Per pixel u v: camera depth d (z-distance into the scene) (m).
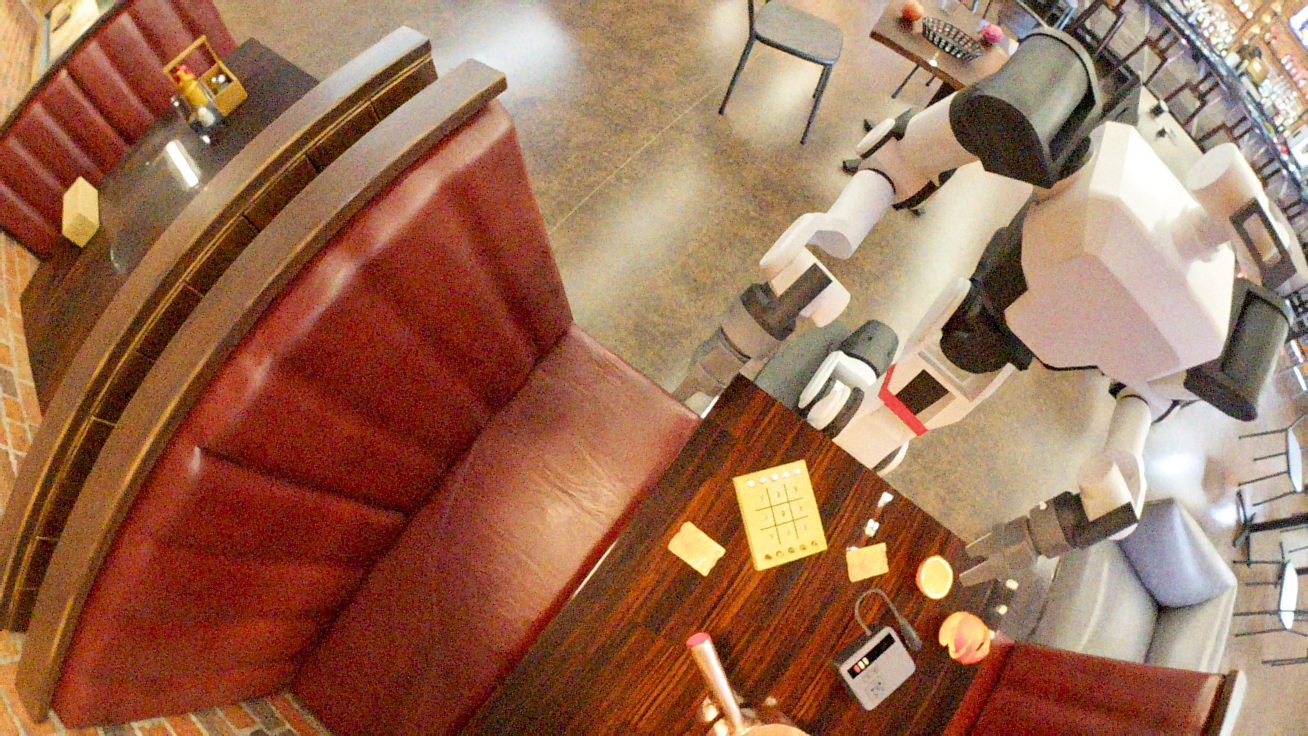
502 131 0.561
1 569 0.200
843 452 0.782
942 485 1.584
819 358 1.490
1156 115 0.338
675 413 1.078
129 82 0.825
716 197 1.849
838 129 2.095
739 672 0.648
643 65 2.075
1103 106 0.357
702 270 1.732
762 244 1.803
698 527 0.715
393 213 0.498
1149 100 0.343
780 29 1.643
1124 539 1.082
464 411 0.876
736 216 1.831
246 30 1.994
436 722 0.788
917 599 0.713
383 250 0.500
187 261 0.412
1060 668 0.780
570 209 1.749
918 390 0.825
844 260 1.834
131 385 0.392
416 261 0.559
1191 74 2.481
